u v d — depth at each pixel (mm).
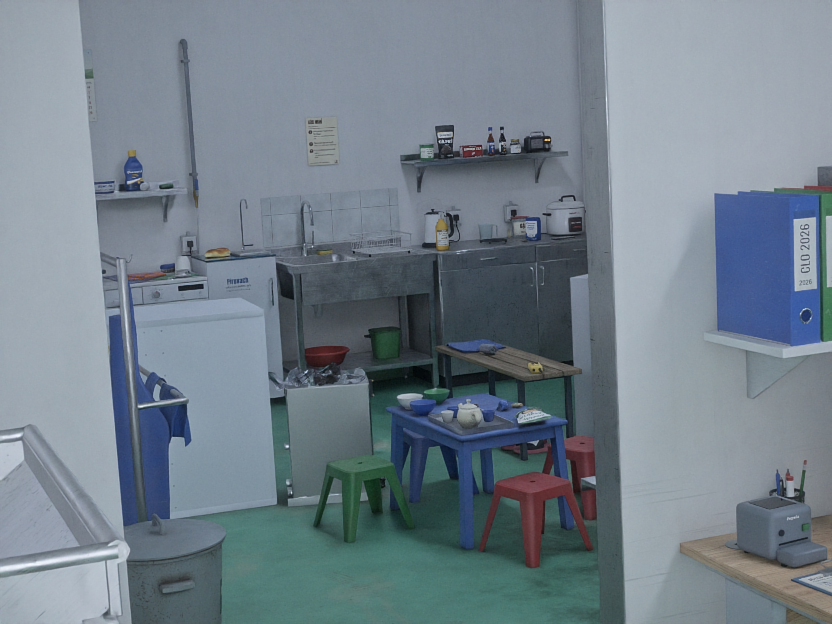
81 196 3522
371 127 9294
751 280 3208
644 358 3303
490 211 9681
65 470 1556
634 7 3191
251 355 6513
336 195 9253
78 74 3486
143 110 8730
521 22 9610
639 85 3218
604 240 3255
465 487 5786
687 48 3254
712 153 3310
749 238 3198
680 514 3389
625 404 3298
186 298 8363
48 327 3527
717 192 3327
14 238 3473
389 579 5499
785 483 3439
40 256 3501
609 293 3259
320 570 5651
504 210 9699
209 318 6430
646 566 3370
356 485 6027
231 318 6462
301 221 9125
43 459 1640
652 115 3239
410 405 6178
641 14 3200
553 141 9800
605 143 3206
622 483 3319
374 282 8804
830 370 3507
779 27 3340
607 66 3182
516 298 9167
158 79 8743
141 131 8740
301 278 8624
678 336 3331
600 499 3400
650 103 3234
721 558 3261
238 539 6120
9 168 3450
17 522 1607
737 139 3332
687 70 3260
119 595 1295
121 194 8496
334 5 9109
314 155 9165
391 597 5297
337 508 6511
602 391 3337
